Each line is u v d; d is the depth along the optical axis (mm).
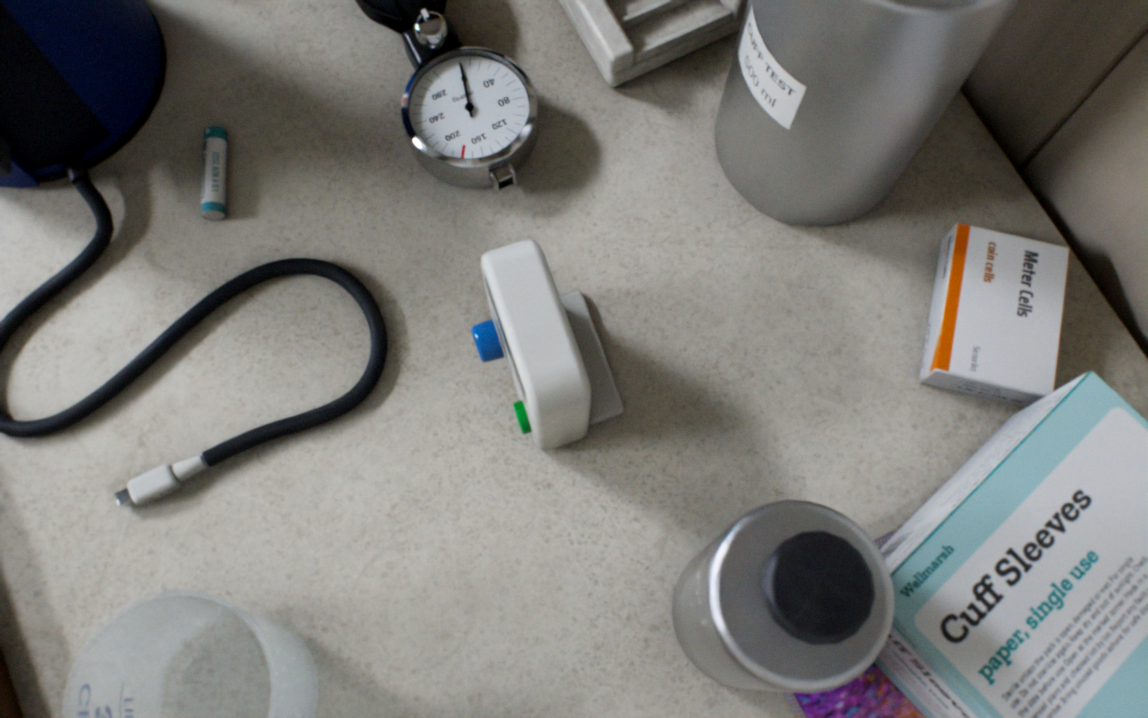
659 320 454
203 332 450
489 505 429
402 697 406
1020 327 433
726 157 462
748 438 438
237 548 423
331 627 414
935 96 370
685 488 431
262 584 418
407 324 452
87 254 452
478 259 461
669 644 413
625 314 454
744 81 409
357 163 475
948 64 348
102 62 434
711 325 453
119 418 438
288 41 494
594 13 470
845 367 448
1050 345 430
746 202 471
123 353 447
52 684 406
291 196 470
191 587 418
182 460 433
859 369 448
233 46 493
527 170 475
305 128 480
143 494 419
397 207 469
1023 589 350
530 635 413
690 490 431
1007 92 472
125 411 439
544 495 430
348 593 418
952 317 434
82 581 418
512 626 414
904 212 470
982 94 490
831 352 450
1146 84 393
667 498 430
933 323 445
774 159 425
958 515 357
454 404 441
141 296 455
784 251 464
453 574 420
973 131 483
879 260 463
